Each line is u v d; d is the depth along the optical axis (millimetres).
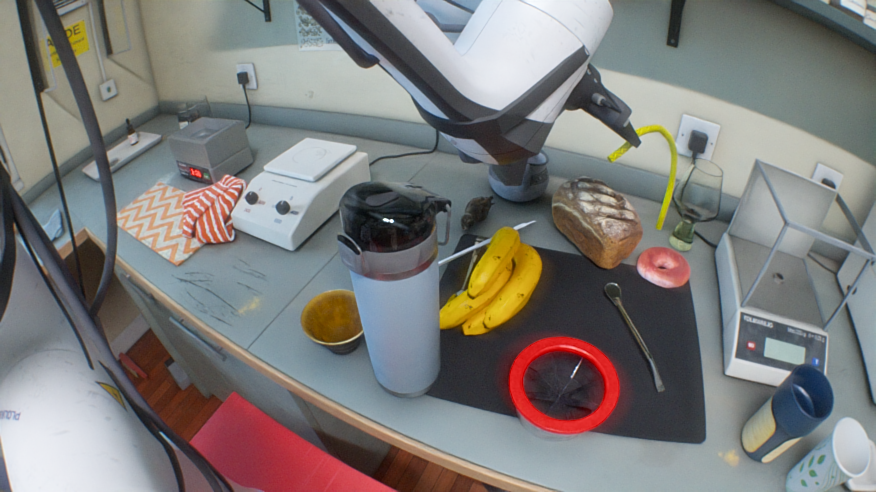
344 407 439
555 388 427
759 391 398
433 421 424
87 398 138
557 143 819
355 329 512
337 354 492
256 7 875
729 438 357
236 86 1139
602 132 757
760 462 317
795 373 302
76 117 1036
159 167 978
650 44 607
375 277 317
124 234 720
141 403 188
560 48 242
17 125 777
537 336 512
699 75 592
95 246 1264
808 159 544
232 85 1144
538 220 720
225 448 459
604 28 254
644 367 458
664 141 702
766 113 555
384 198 311
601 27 249
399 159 916
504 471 372
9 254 105
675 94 638
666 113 668
